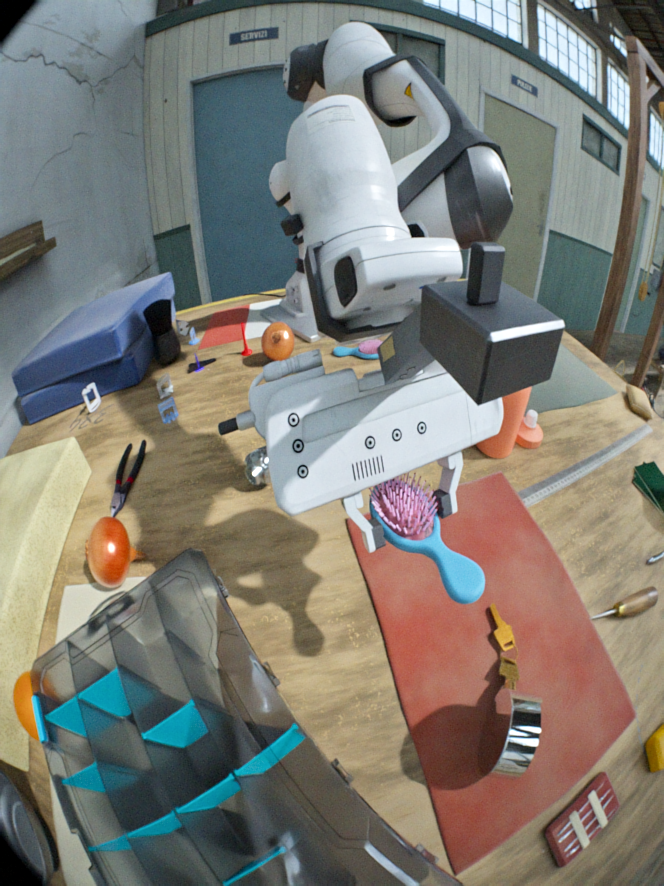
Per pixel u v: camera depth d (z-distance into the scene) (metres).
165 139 1.311
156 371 0.680
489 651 0.272
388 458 0.218
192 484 0.427
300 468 0.201
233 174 1.687
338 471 0.209
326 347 0.734
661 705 0.168
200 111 1.325
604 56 2.734
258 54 1.172
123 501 0.385
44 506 0.280
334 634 0.293
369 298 0.156
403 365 0.163
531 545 0.359
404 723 0.229
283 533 0.378
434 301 0.104
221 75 1.199
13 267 0.378
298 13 1.032
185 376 0.653
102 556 0.255
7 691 0.100
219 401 0.579
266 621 0.298
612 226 2.526
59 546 0.301
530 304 0.099
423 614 0.307
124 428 0.519
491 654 0.270
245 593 0.318
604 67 2.968
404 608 0.313
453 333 0.098
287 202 0.667
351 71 0.242
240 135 1.537
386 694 0.250
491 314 0.091
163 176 1.461
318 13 1.064
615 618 0.270
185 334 0.828
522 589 0.319
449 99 0.201
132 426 0.523
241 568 0.340
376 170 0.177
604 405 0.605
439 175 0.200
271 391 0.206
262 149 1.649
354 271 0.146
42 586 0.239
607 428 0.541
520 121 1.778
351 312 0.186
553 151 1.961
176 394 0.600
